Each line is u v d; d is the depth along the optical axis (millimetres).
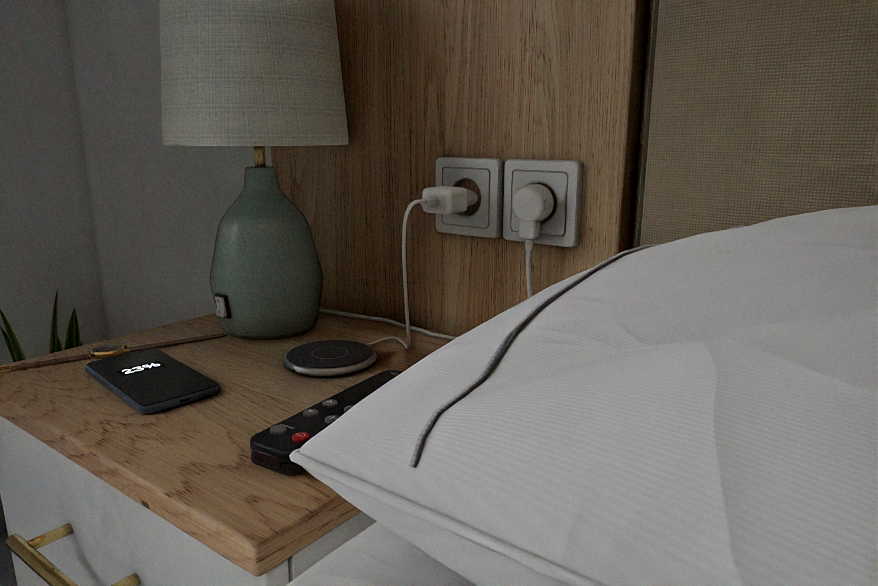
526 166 657
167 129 671
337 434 213
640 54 597
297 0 642
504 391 183
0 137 1198
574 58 615
